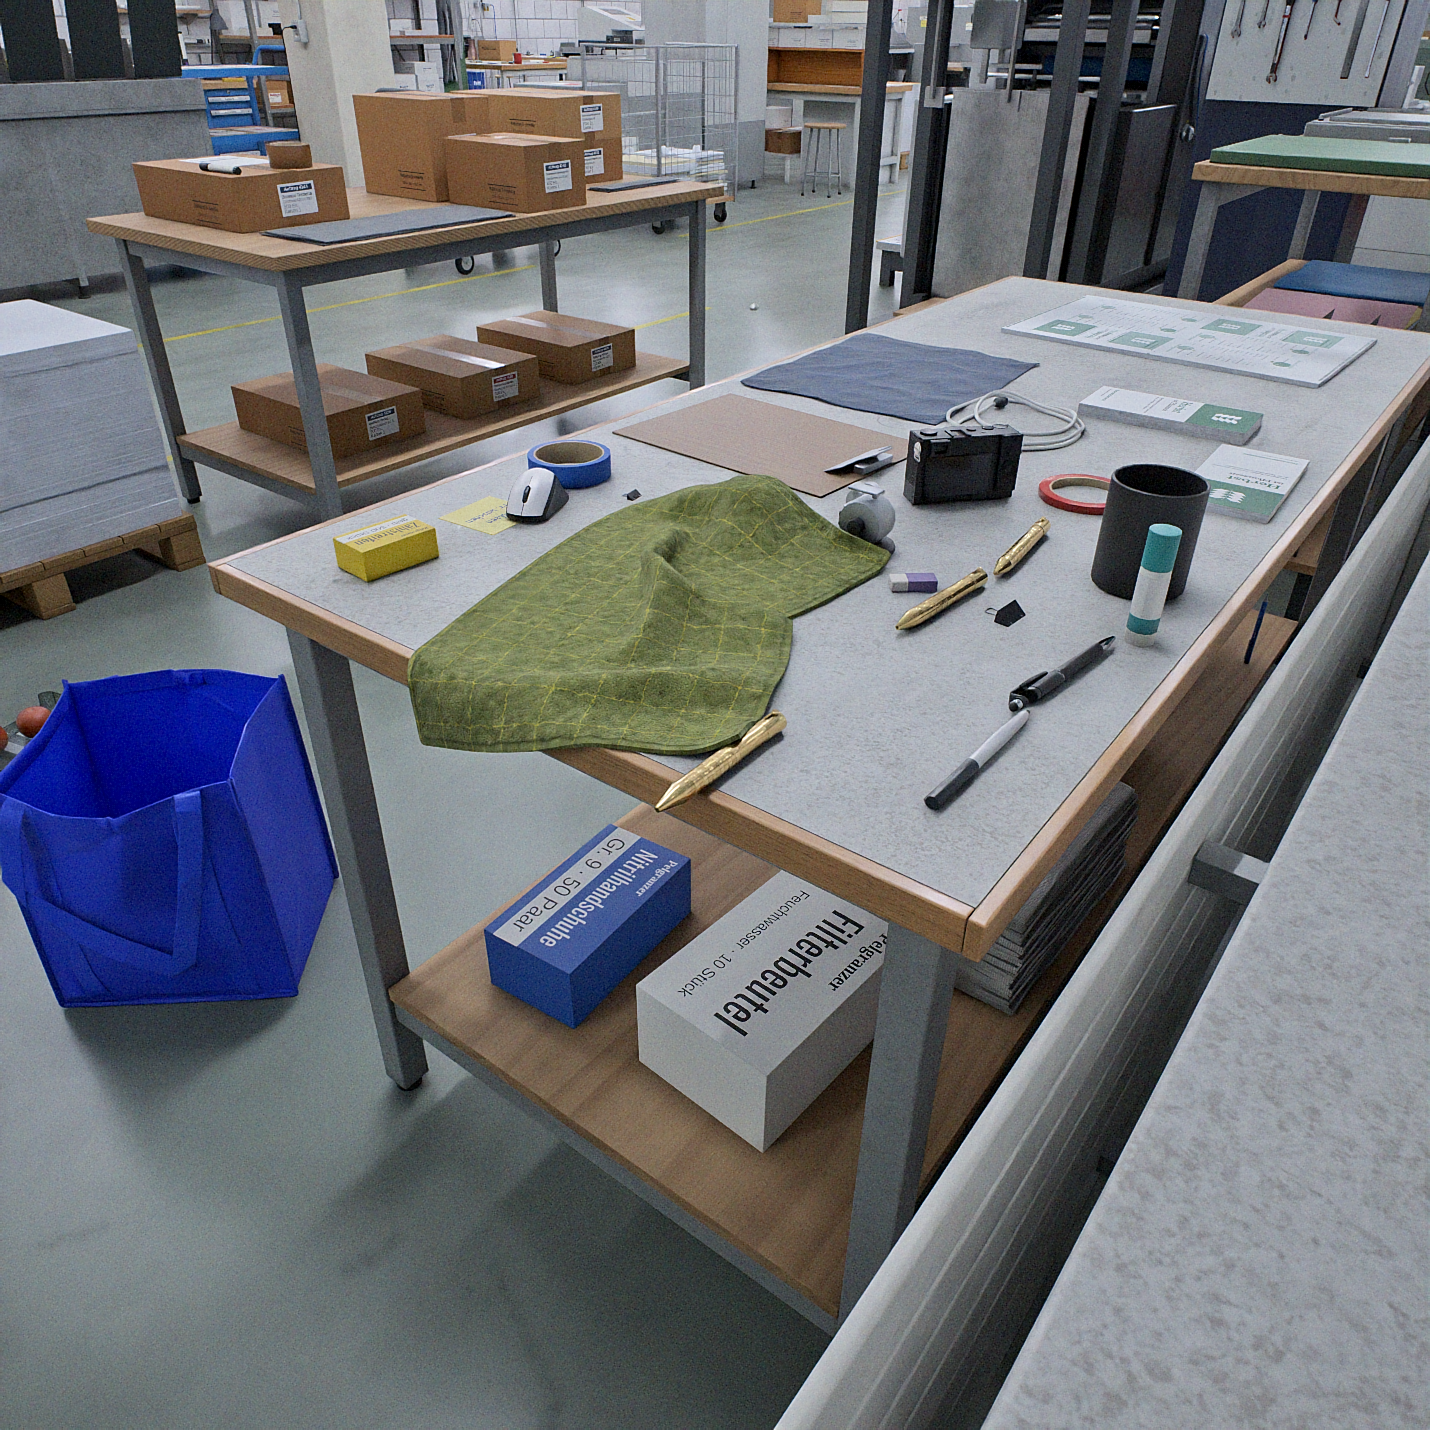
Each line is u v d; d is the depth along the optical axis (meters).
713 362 4.483
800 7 8.599
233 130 7.011
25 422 2.376
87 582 2.699
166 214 2.735
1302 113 3.999
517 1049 1.243
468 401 3.164
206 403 3.942
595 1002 1.292
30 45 4.886
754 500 1.074
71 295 5.410
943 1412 0.755
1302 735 1.337
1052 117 4.006
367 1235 1.265
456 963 1.355
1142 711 0.831
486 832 1.890
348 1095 1.428
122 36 7.968
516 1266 1.235
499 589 0.987
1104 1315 0.220
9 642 2.440
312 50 6.524
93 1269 1.227
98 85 5.068
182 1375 1.133
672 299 5.476
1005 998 1.285
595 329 3.609
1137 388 1.565
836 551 1.057
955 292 5.072
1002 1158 0.599
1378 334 1.854
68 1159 1.344
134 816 1.329
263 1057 1.478
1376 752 0.391
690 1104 1.183
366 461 2.870
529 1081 1.206
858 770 0.762
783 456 1.298
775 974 1.182
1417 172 2.477
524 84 7.438
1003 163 4.703
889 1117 0.825
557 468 1.198
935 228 5.036
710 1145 1.140
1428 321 2.573
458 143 2.930
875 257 6.501
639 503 1.155
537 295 5.521
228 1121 1.392
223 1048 1.490
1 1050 1.484
